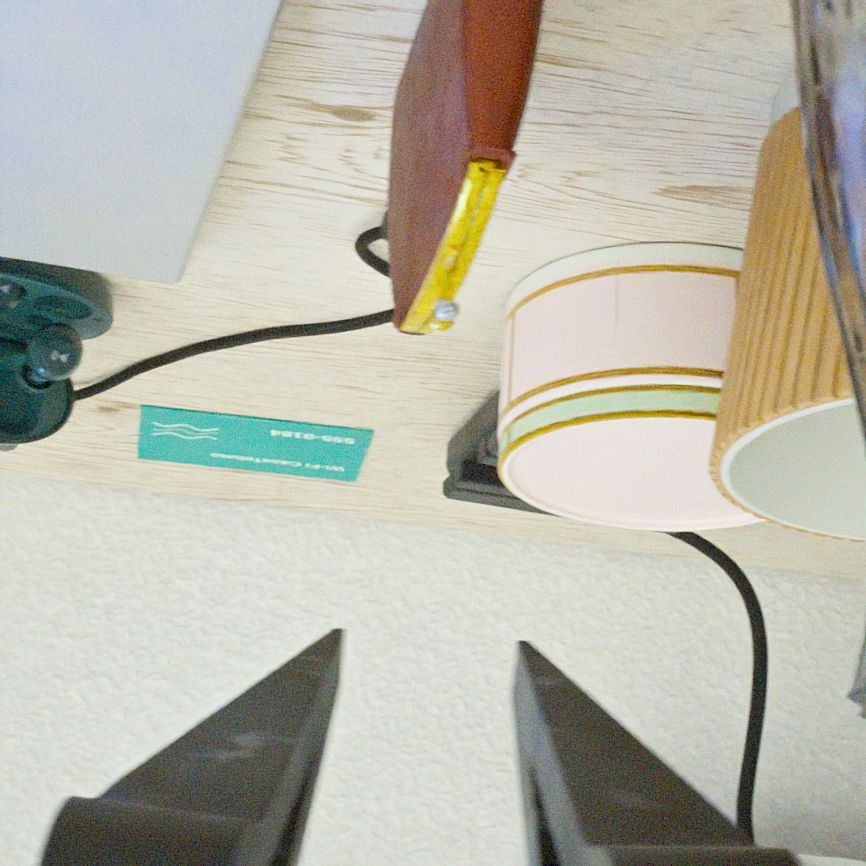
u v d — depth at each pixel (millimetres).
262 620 796
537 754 247
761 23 475
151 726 768
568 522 803
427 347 658
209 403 716
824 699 822
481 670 802
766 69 493
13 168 520
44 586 788
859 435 501
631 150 533
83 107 489
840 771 808
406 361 670
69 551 796
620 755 235
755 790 798
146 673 778
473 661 803
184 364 686
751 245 471
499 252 593
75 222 545
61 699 767
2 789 747
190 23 452
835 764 809
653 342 562
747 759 740
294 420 725
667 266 573
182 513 812
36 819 744
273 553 811
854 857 792
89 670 775
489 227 579
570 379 568
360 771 774
